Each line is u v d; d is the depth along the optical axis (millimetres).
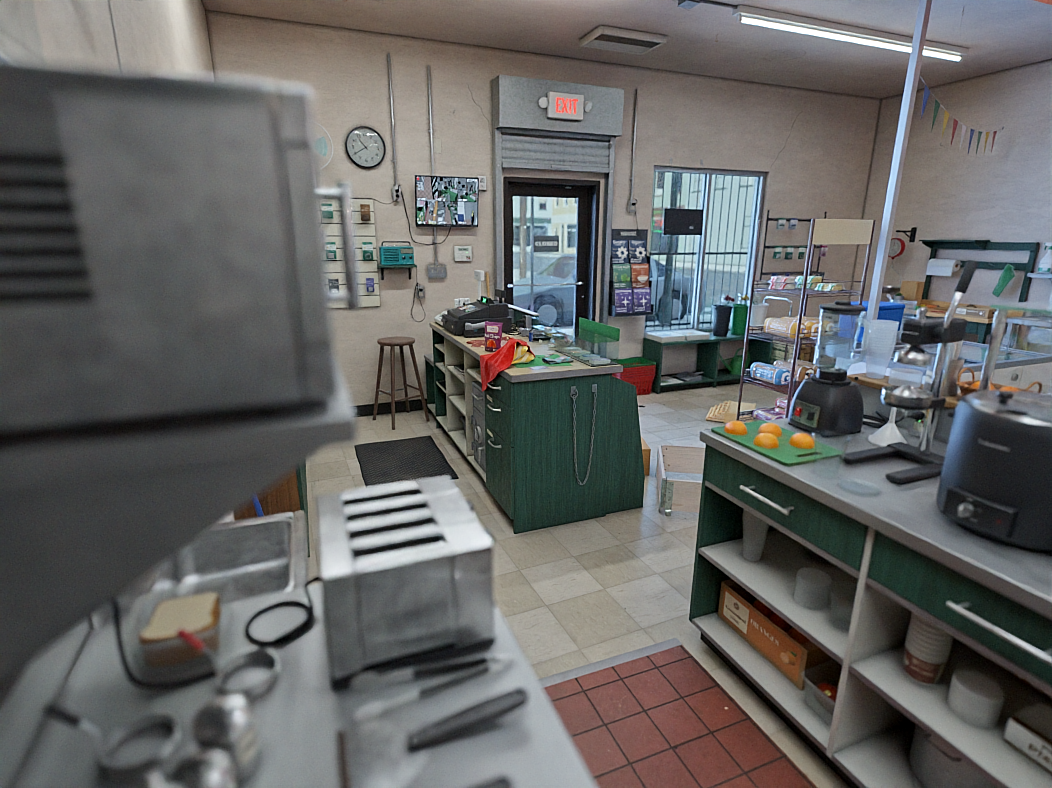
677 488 3286
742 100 5794
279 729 823
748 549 2161
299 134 513
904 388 1644
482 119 4890
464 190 4864
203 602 1018
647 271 5784
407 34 4463
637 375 5759
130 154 471
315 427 570
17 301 471
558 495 3167
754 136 5957
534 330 3947
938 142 5937
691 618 2257
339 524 985
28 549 562
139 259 492
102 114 458
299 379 567
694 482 3258
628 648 2260
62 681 902
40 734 813
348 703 869
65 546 573
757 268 6440
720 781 1709
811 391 2014
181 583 1431
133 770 747
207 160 492
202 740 708
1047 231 5150
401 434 4690
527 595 2591
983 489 1291
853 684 1613
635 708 1972
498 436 3161
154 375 518
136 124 467
